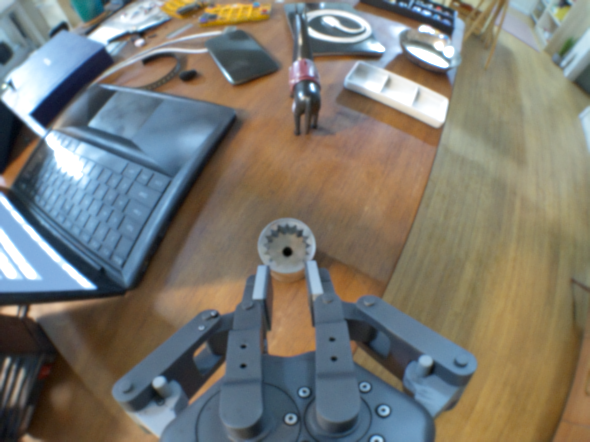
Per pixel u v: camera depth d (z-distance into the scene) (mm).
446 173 1137
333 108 285
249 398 60
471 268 966
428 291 934
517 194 1109
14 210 184
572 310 865
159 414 65
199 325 101
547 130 1331
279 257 192
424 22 387
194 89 299
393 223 233
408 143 269
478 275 954
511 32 1958
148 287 208
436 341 80
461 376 64
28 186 235
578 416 464
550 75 1689
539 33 2039
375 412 59
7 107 252
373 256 222
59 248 183
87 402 162
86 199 226
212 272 215
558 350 797
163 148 247
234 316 106
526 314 879
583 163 1246
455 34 388
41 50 340
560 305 881
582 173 1206
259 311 109
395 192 245
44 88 270
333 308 107
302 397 67
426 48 336
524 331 851
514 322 870
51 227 209
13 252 120
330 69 314
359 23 358
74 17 1090
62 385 164
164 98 277
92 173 238
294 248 194
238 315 107
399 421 55
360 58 327
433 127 280
